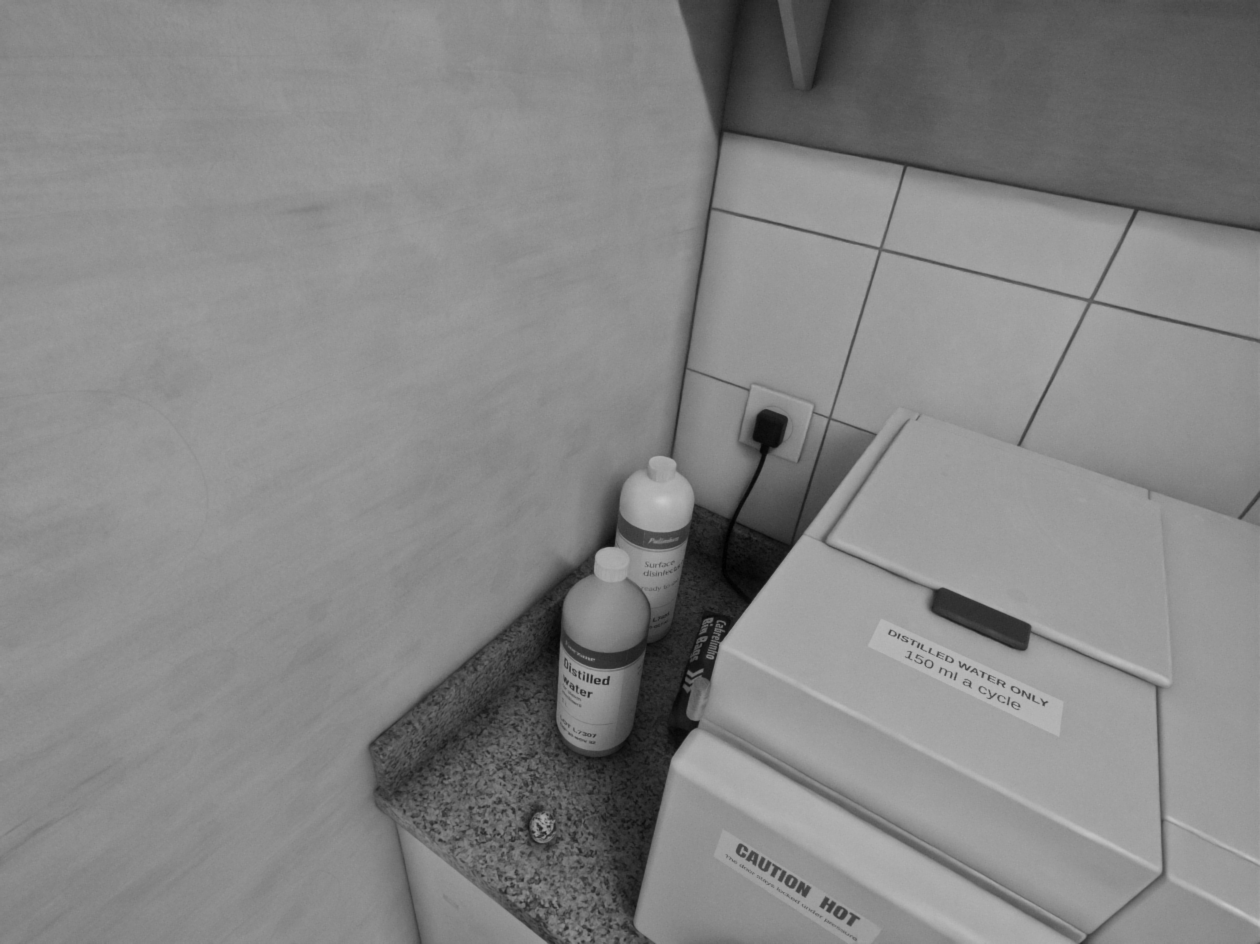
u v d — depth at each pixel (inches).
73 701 14.56
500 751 27.86
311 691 20.86
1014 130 23.35
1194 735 14.84
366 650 22.36
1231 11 19.47
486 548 26.11
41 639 13.51
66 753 14.89
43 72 10.32
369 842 27.23
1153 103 21.18
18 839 14.75
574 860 24.51
